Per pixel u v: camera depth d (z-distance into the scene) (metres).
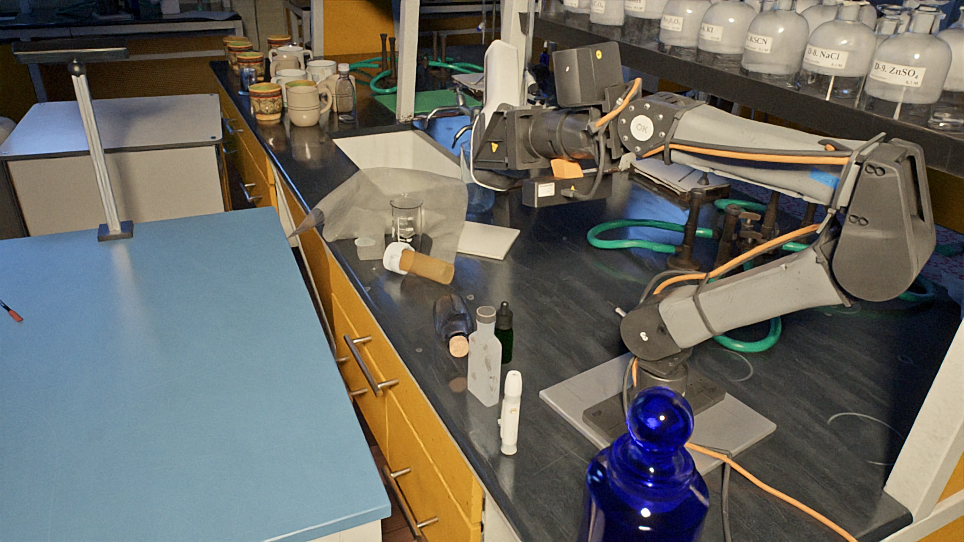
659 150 0.689
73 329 1.025
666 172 1.557
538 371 0.918
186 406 0.879
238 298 1.118
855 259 0.584
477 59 2.735
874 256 0.573
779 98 0.826
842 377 0.926
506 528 0.904
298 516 0.728
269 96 1.872
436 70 2.484
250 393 0.906
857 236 0.577
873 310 1.086
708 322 0.720
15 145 1.466
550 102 2.172
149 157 1.523
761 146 0.623
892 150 0.586
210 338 1.015
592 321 1.033
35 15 3.364
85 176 1.496
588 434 0.799
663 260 1.219
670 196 1.492
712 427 0.815
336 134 1.842
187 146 1.540
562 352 0.959
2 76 3.227
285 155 1.654
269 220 1.390
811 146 0.601
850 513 0.716
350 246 1.232
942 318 1.071
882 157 0.568
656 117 0.691
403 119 1.934
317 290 2.015
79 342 0.996
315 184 1.493
